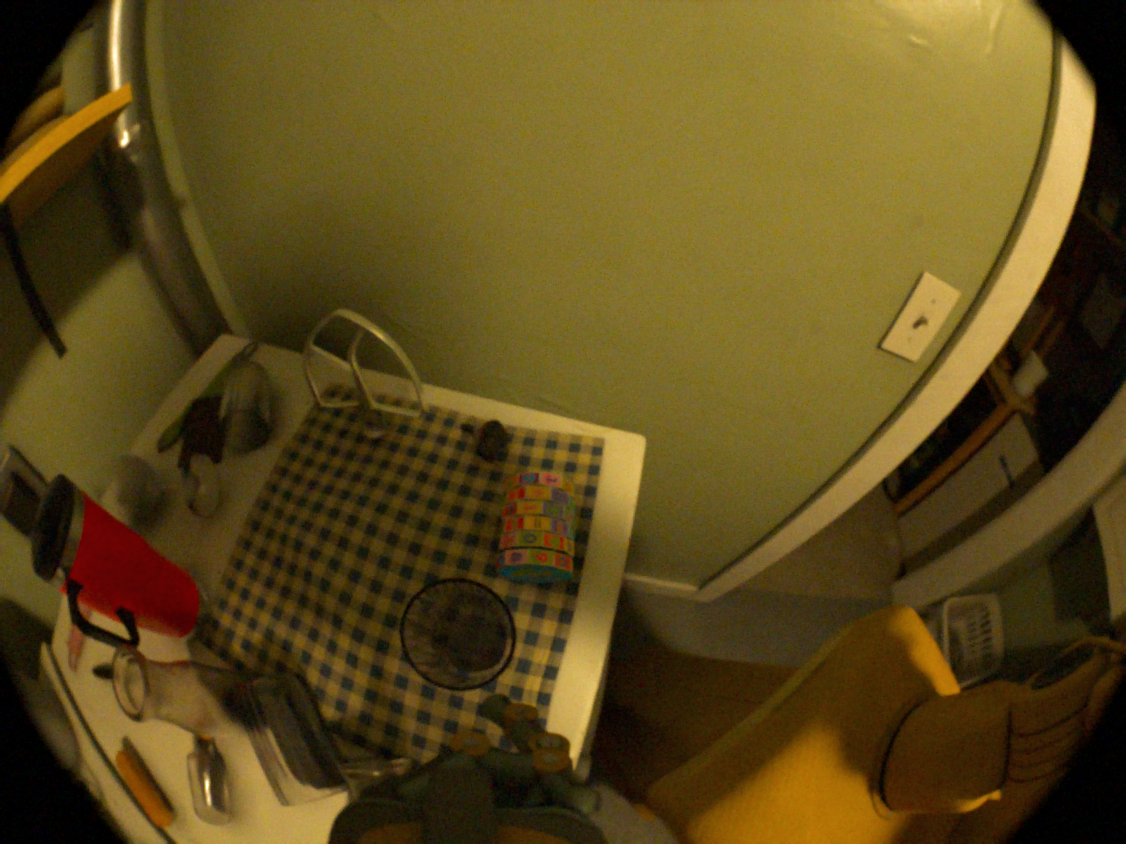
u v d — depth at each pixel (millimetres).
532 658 252
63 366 213
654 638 1089
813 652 1013
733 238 335
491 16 215
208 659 192
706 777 178
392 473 350
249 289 571
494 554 308
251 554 271
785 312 376
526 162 329
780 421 498
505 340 522
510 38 232
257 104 283
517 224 386
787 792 130
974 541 749
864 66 160
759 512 688
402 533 312
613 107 270
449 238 417
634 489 359
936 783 63
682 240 354
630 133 286
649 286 405
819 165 250
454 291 477
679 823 138
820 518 626
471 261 436
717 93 235
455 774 56
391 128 316
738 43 193
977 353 284
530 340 511
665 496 722
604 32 216
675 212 333
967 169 170
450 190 368
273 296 570
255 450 349
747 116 242
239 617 229
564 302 451
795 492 612
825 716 170
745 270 356
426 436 382
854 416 448
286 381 421
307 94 280
